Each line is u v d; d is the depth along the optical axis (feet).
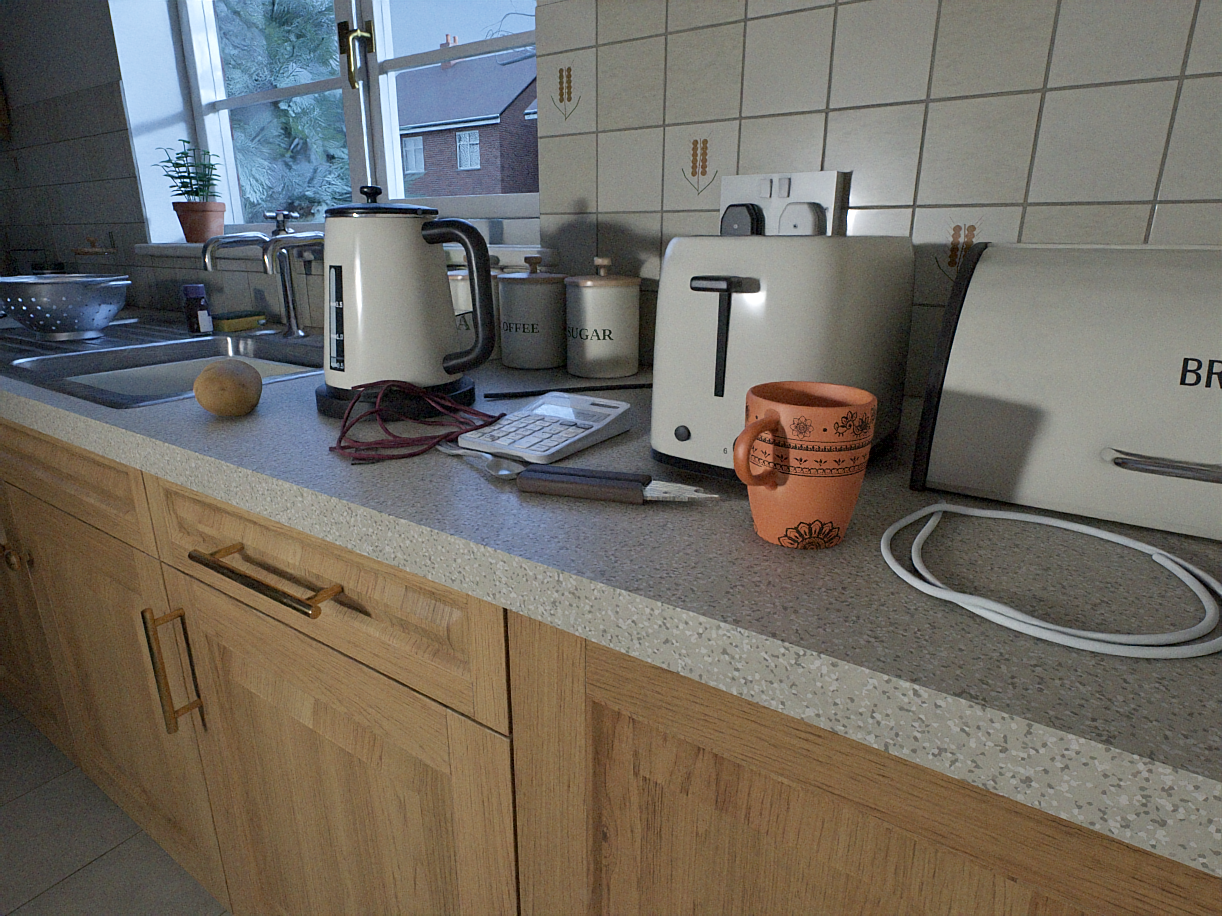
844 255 1.614
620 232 3.372
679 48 2.991
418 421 2.375
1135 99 2.214
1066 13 2.257
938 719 1.010
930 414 1.736
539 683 1.668
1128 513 1.544
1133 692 0.997
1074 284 1.717
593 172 3.374
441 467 1.965
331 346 2.465
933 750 1.025
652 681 1.466
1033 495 1.641
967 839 1.161
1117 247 1.888
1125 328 1.593
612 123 3.253
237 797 2.949
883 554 1.403
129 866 4.160
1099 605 1.232
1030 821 1.096
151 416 2.518
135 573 2.945
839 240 1.613
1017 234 2.479
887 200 2.685
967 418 1.704
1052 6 2.272
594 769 1.650
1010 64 2.371
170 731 2.781
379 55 4.821
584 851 1.729
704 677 1.230
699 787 1.480
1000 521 1.594
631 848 1.646
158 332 4.791
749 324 1.672
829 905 1.357
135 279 6.235
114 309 4.495
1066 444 1.594
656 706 1.477
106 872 4.120
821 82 2.713
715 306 1.716
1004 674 1.039
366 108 4.938
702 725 1.420
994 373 1.688
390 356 2.416
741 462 1.325
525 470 1.820
